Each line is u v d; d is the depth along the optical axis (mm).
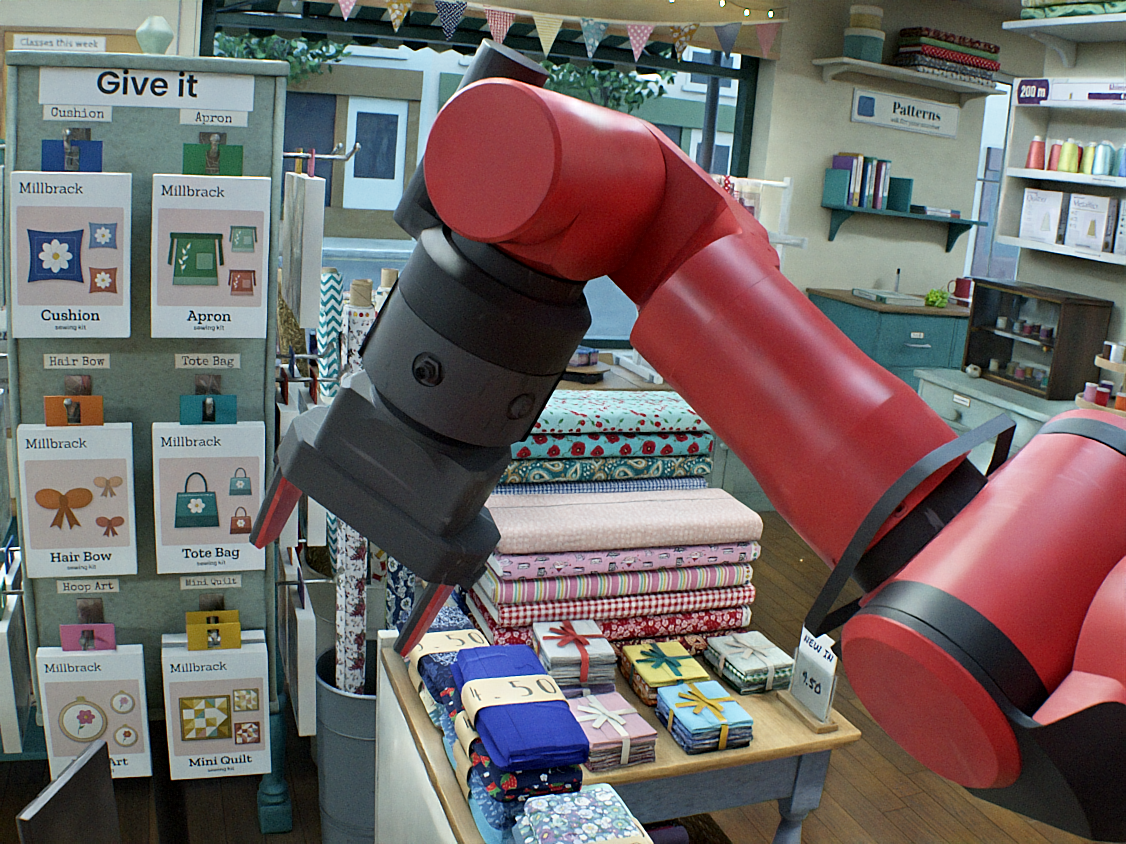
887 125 4928
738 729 1525
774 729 1599
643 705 1650
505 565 1651
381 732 1178
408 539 488
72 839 537
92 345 1024
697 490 1933
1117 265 2908
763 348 378
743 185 4341
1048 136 3137
